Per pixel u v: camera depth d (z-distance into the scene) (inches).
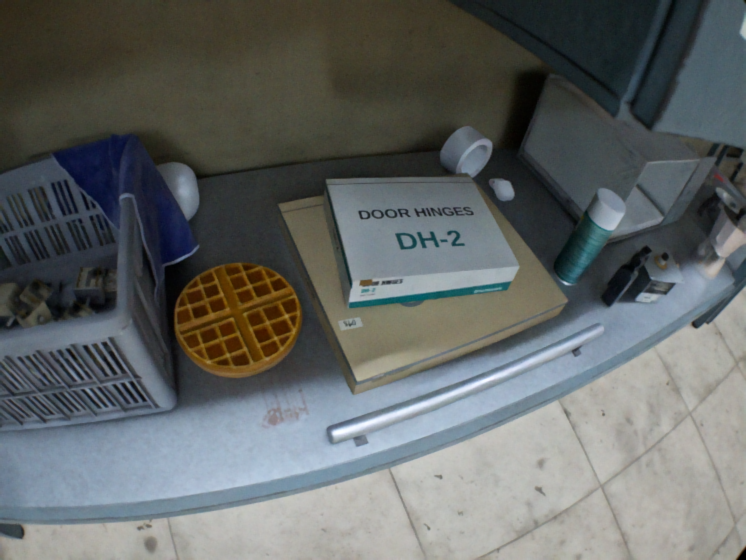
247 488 18.08
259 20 24.51
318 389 21.48
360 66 29.96
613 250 31.65
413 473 27.67
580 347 24.11
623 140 26.02
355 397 21.44
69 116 23.99
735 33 3.83
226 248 26.73
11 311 19.47
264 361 20.44
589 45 5.76
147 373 15.95
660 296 27.64
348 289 21.99
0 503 13.59
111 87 23.96
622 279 25.56
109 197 20.87
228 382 21.04
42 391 14.60
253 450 18.94
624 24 4.86
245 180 31.18
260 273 23.95
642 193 35.95
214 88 27.43
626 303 27.93
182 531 22.76
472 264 22.74
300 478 18.79
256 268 24.03
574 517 25.58
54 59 20.20
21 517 13.92
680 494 26.15
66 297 22.09
